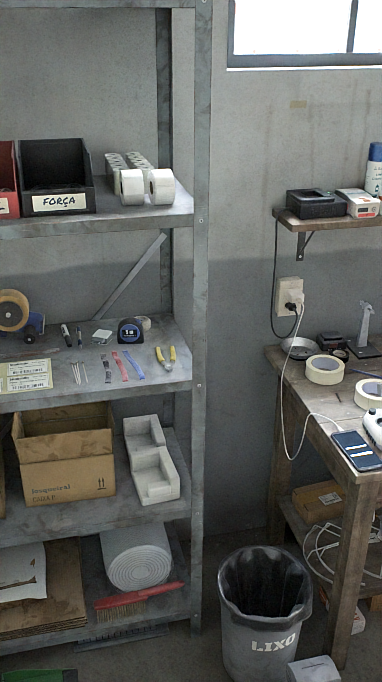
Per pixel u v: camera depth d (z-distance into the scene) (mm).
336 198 1754
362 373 1880
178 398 2060
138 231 1767
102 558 2129
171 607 1958
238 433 2186
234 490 2305
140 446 1902
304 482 2369
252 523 2405
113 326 1804
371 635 2009
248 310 1967
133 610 1929
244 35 3011
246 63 1677
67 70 1537
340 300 2029
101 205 1402
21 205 1400
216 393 2086
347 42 1718
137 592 1932
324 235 1907
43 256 1737
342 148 1792
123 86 1583
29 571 1907
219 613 2079
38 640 1855
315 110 1724
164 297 1868
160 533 1996
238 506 2347
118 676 1884
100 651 1956
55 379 1549
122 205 1403
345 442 1573
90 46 1524
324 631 2021
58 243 1730
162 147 1665
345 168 1823
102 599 1911
